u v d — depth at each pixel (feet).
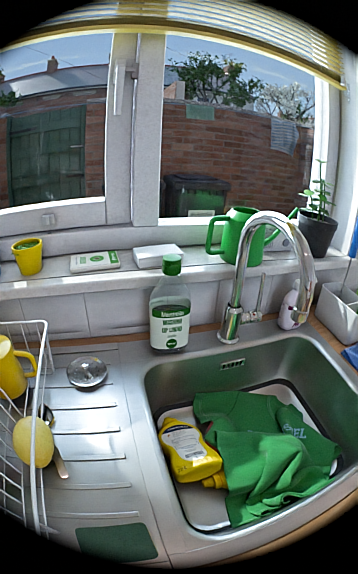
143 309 1.934
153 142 1.732
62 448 1.086
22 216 1.782
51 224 1.886
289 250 2.238
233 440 1.528
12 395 1.225
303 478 1.242
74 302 1.763
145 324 2.001
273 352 2.039
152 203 1.957
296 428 1.668
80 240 1.944
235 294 1.767
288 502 1.055
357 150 1.843
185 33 1.169
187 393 1.978
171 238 2.134
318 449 1.461
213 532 0.985
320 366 1.824
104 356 1.762
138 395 1.481
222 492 1.305
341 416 1.502
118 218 2.016
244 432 1.570
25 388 1.320
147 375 1.690
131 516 0.785
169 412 1.943
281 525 0.690
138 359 1.755
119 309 1.882
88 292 1.647
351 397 1.443
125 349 1.834
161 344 1.767
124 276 1.693
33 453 0.722
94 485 0.916
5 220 1.748
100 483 0.939
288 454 1.258
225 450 1.452
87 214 1.934
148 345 1.886
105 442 1.170
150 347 1.869
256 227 1.455
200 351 1.851
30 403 1.310
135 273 1.735
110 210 1.969
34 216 1.814
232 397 2.062
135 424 1.292
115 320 1.918
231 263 1.908
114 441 1.183
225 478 1.279
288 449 1.286
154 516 0.803
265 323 2.154
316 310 2.230
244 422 1.842
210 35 1.190
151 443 1.188
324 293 2.101
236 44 1.274
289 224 1.145
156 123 1.664
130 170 1.862
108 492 0.899
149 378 1.724
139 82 1.470
